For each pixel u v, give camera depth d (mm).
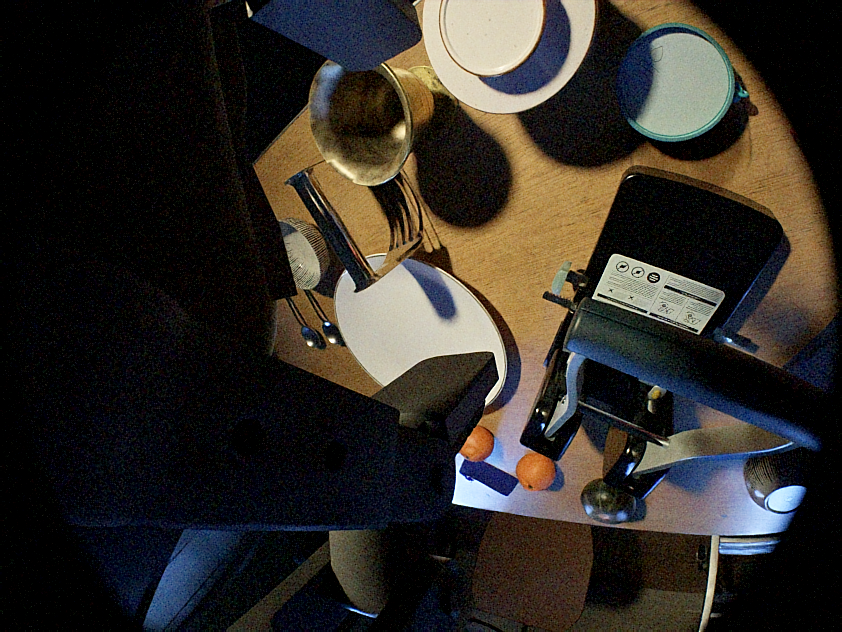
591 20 177
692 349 140
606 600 1959
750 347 310
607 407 433
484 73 201
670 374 143
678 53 208
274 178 491
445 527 2677
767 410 129
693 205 249
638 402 317
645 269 293
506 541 1104
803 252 246
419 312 488
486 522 2313
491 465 621
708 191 240
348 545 57
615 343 150
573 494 559
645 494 290
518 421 525
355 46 81
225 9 1145
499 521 1168
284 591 52
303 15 66
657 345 144
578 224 333
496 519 1180
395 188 408
